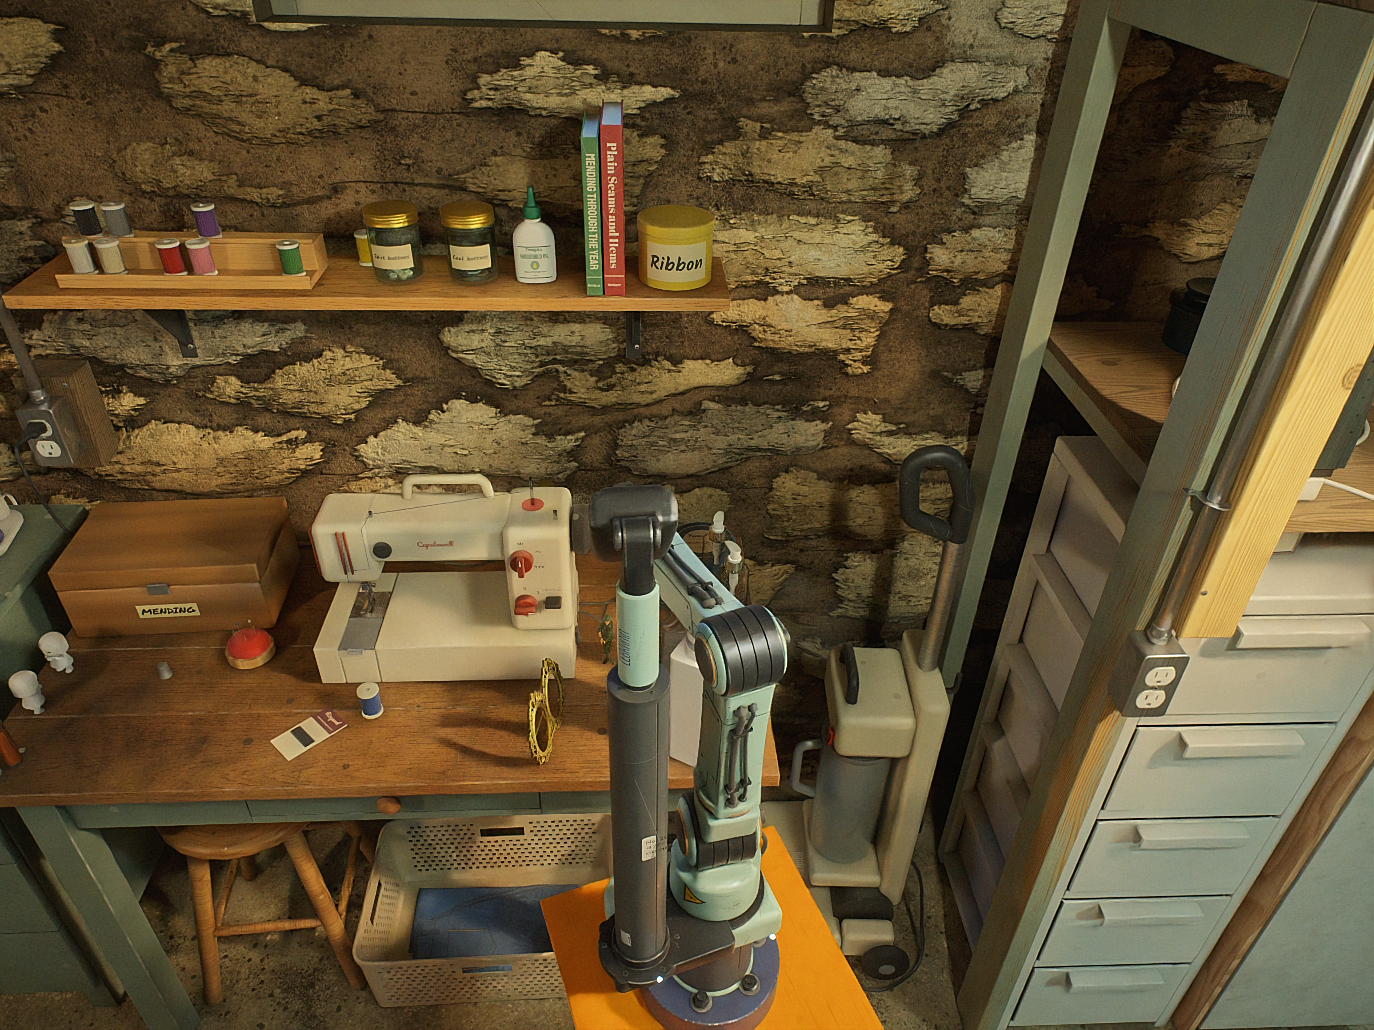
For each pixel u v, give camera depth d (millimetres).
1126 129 1430
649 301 1315
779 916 1030
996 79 1373
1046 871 1424
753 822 925
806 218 1473
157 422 1637
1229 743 1277
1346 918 1543
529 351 1570
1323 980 1655
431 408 1650
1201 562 1056
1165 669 1116
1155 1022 1774
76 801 1263
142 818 1366
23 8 1278
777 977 1114
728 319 1564
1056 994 1688
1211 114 1403
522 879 2001
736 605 814
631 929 933
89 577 1433
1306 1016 1727
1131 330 1480
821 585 1929
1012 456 1579
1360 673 1243
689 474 1730
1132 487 1349
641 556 680
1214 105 1404
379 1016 1766
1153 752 1316
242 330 1527
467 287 1330
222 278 1295
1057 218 1348
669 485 1770
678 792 1392
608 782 1294
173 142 1380
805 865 1946
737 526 1822
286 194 1422
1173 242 1529
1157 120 1424
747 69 1355
